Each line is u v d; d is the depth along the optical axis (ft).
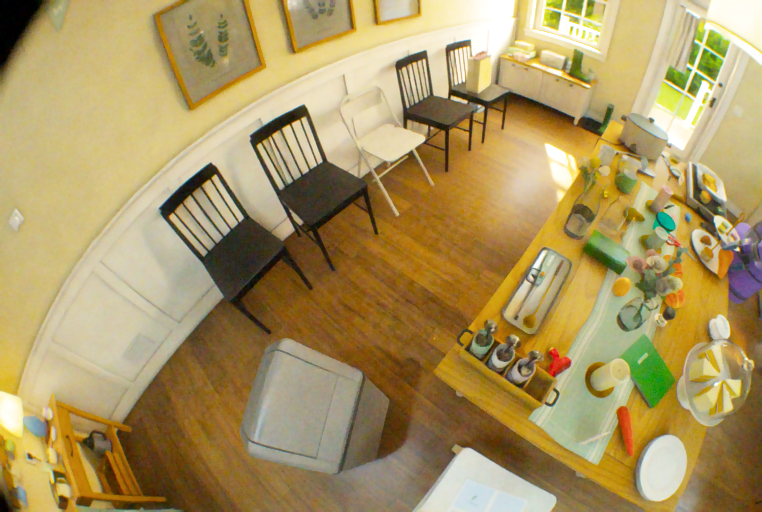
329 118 5.662
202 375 4.864
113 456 2.844
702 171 3.980
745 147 5.319
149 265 3.845
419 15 5.301
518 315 2.781
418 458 4.239
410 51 6.012
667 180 4.061
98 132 1.920
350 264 6.181
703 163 7.221
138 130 2.548
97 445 2.631
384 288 5.867
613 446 2.116
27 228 1.211
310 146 5.280
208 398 4.624
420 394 4.800
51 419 1.594
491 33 7.758
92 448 2.484
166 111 2.800
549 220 3.492
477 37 7.470
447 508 2.677
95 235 2.601
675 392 2.293
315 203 5.094
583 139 8.773
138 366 4.260
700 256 3.178
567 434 2.227
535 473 4.003
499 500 2.696
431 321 5.488
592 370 2.506
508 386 2.324
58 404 1.950
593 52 7.441
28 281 1.405
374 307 5.657
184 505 3.339
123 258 3.275
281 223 6.272
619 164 4.206
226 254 4.576
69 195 1.874
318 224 5.020
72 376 2.568
